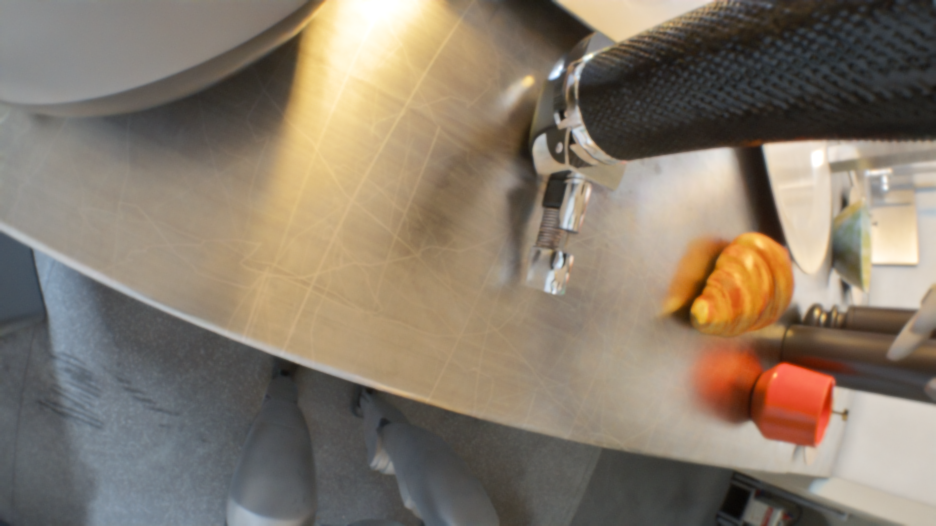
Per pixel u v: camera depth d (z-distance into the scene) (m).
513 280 0.139
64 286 0.657
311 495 0.332
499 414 0.139
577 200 0.116
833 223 0.374
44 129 0.069
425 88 0.120
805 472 0.459
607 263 0.160
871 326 0.222
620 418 0.170
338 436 0.982
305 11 0.072
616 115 0.091
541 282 0.122
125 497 0.720
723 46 0.057
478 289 0.132
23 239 0.069
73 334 0.670
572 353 0.153
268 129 0.100
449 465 0.472
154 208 0.087
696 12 0.063
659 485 1.673
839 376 0.221
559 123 0.111
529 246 0.141
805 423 0.195
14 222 0.067
